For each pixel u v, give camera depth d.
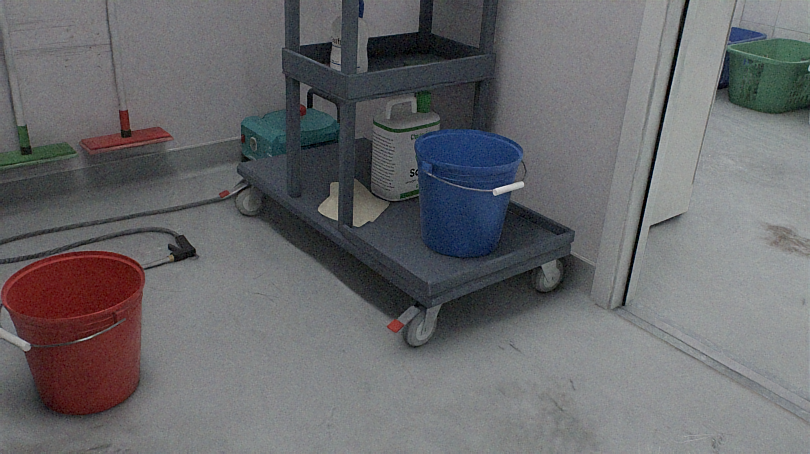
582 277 2.089
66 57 2.306
